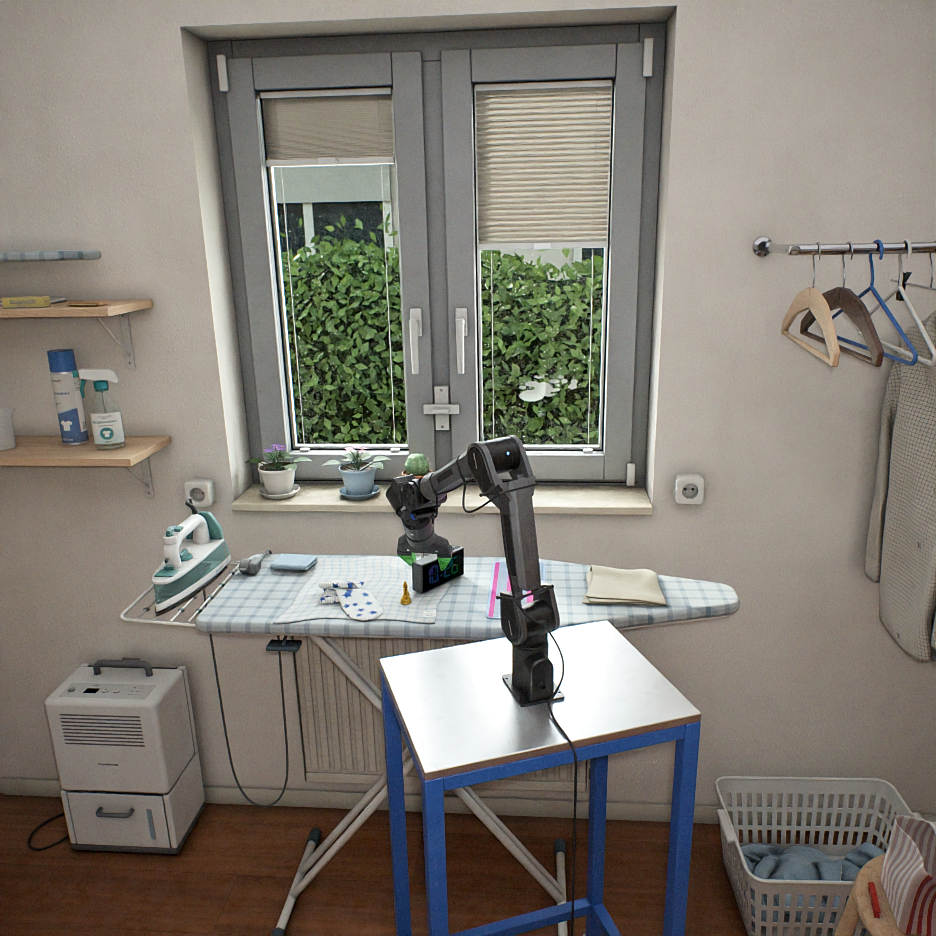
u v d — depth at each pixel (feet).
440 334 6.970
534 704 4.418
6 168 6.367
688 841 4.556
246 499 7.079
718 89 5.788
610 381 6.912
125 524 7.218
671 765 7.501
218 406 6.814
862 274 6.082
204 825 7.740
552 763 4.115
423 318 6.882
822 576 6.826
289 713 7.675
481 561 6.441
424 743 4.109
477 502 6.881
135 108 6.153
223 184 6.743
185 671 7.468
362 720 7.314
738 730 7.333
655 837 7.472
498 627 5.387
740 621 7.011
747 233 6.062
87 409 6.918
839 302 5.384
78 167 6.319
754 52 5.700
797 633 7.000
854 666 7.050
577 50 6.174
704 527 6.781
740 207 6.011
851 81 5.704
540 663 4.377
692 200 6.024
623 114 6.281
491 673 4.739
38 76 6.141
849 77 5.698
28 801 8.117
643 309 6.767
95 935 6.551
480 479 4.400
